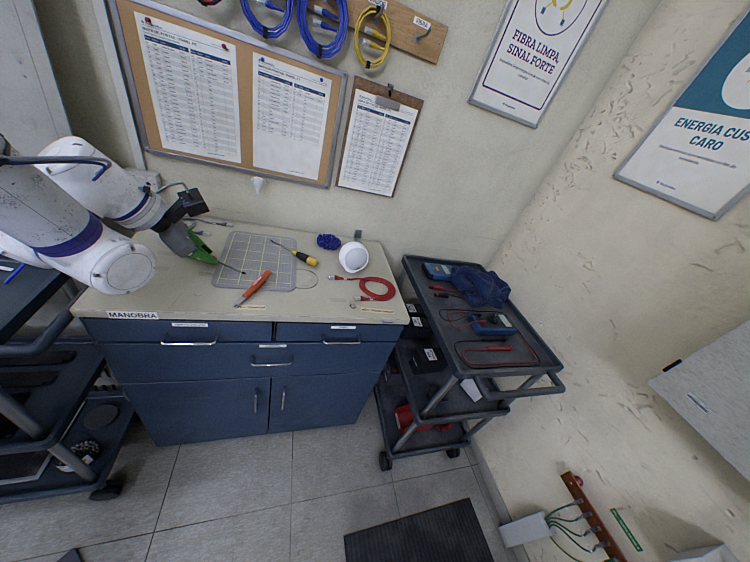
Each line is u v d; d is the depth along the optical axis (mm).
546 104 955
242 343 753
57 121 621
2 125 602
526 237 1235
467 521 1199
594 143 985
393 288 944
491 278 1118
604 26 842
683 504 709
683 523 707
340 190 999
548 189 1147
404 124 881
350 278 920
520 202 1224
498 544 1171
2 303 559
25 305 548
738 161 660
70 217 377
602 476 886
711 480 667
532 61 856
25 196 327
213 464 1096
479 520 1219
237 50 686
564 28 817
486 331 926
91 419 956
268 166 880
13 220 333
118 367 706
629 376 837
